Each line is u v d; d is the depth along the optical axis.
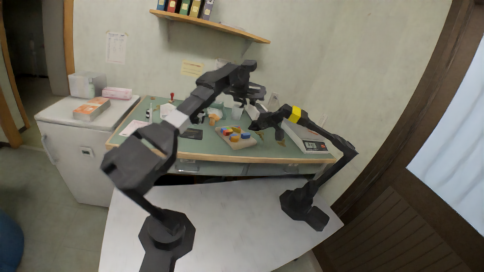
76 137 0.534
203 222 0.549
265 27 0.953
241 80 0.404
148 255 0.335
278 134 0.638
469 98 0.329
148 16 0.727
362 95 0.844
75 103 0.606
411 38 0.528
